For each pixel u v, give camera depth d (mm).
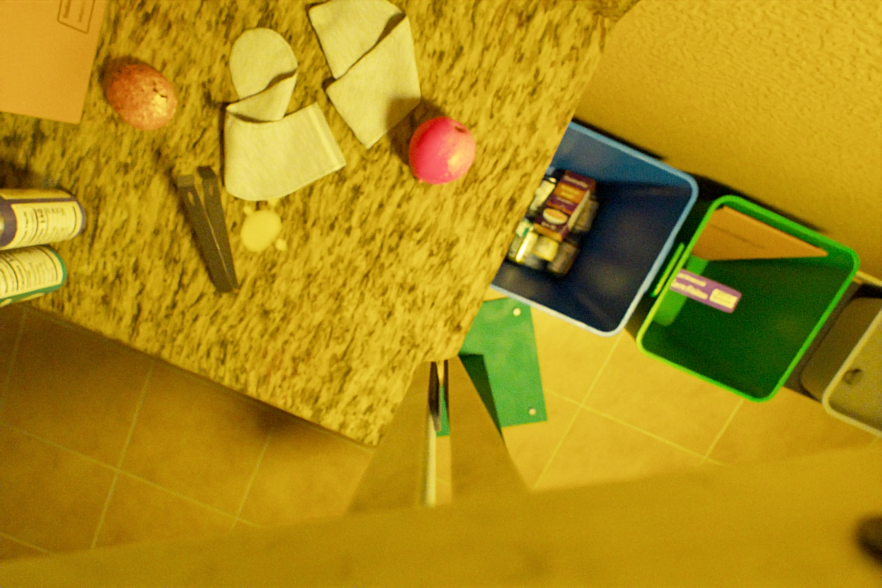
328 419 646
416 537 57
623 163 1078
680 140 912
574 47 536
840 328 1454
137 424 1691
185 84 564
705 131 805
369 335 618
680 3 479
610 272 1207
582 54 537
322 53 550
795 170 802
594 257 1332
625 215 1255
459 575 50
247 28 548
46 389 1679
